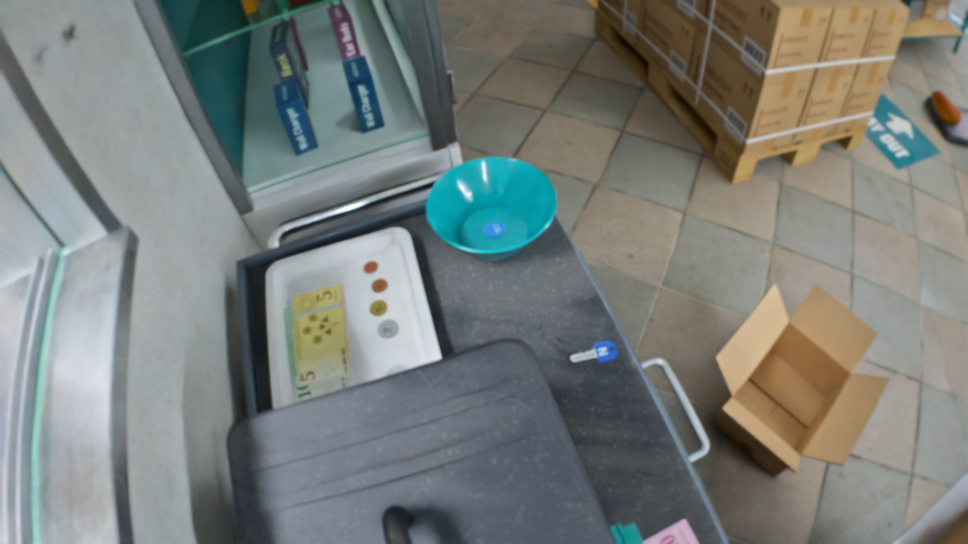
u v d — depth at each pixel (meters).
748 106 1.619
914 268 1.564
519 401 0.387
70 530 0.225
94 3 0.388
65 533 0.223
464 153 2.051
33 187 0.307
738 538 1.150
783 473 1.232
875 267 1.587
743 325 1.230
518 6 2.782
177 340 0.471
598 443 0.509
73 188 0.328
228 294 0.668
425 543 0.329
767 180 1.865
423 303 0.597
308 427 0.385
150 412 0.372
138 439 0.338
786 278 1.600
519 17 2.697
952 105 1.893
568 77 2.317
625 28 2.257
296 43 0.960
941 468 1.123
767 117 1.626
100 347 0.305
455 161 0.900
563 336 0.584
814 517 1.142
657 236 1.743
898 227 1.682
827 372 1.282
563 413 0.532
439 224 0.633
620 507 0.468
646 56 2.156
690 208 1.806
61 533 0.222
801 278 1.594
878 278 1.559
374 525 0.338
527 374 0.400
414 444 0.373
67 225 0.348
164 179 0.537
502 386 0.393
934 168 1.867
